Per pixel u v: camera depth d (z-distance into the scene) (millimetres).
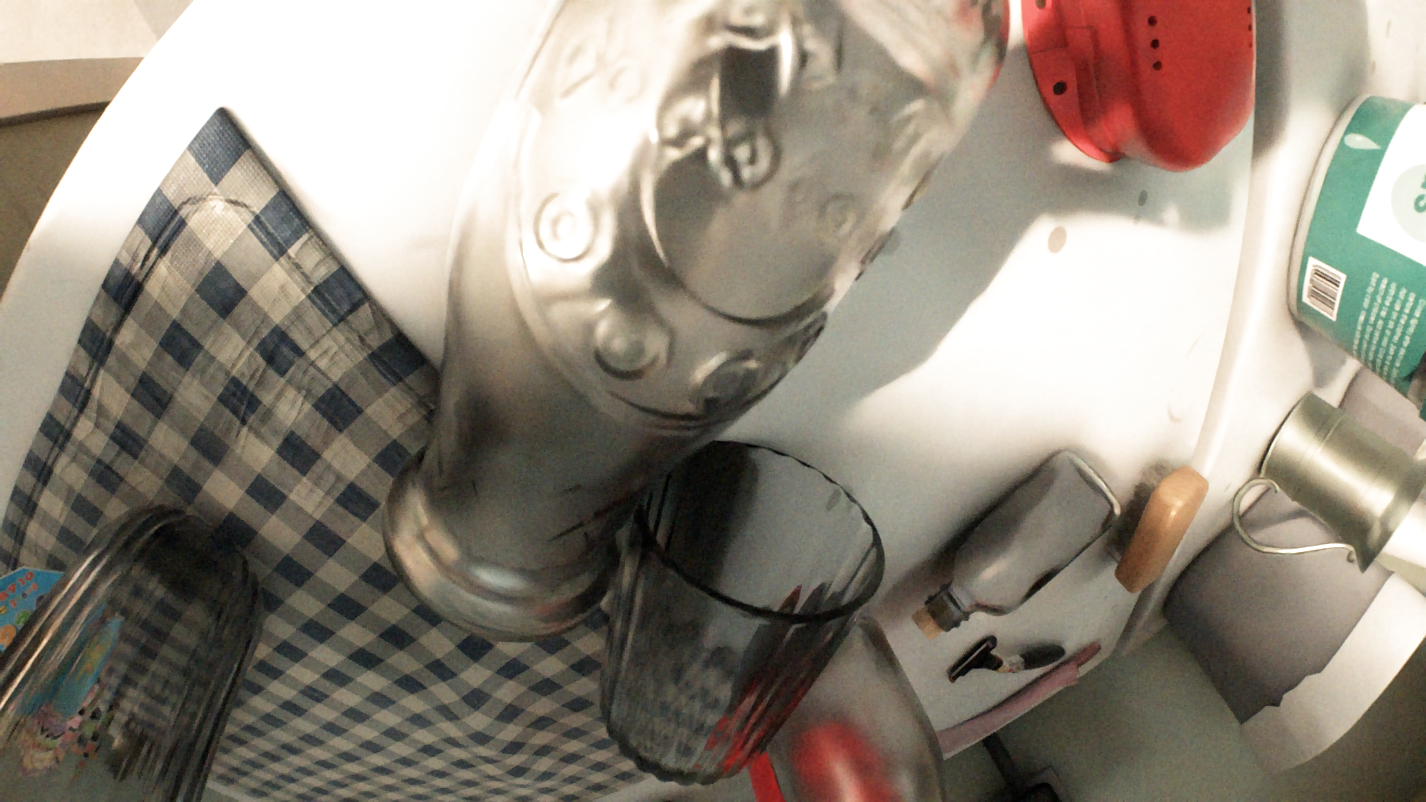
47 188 264
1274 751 277
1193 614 374
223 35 59
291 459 116
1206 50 79
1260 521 351
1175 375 204
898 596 236
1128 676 580
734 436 154
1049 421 192
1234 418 245
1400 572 404
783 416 154
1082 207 136
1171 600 408
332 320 100
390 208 93
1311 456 259
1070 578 296
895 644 267
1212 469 276
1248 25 76
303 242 88
